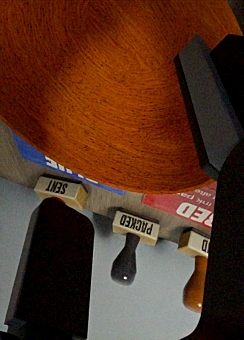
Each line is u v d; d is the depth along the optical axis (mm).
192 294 308
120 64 162
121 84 168
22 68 152
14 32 138
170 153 164
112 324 372
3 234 400
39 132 167
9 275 382
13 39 140
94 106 175
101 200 356
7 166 364
